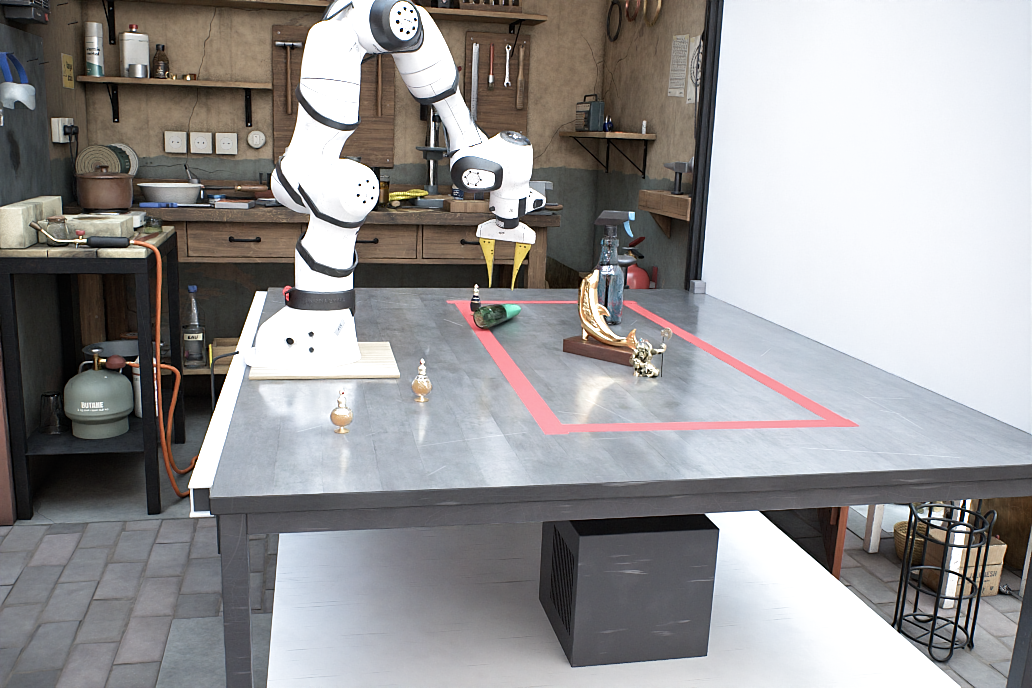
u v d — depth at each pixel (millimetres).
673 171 3365
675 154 3345
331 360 1778
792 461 1372
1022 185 1561
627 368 1890
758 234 2510
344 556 2080
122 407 2865
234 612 1208
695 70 3162
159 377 2763
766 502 1331
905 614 2314
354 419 1490
